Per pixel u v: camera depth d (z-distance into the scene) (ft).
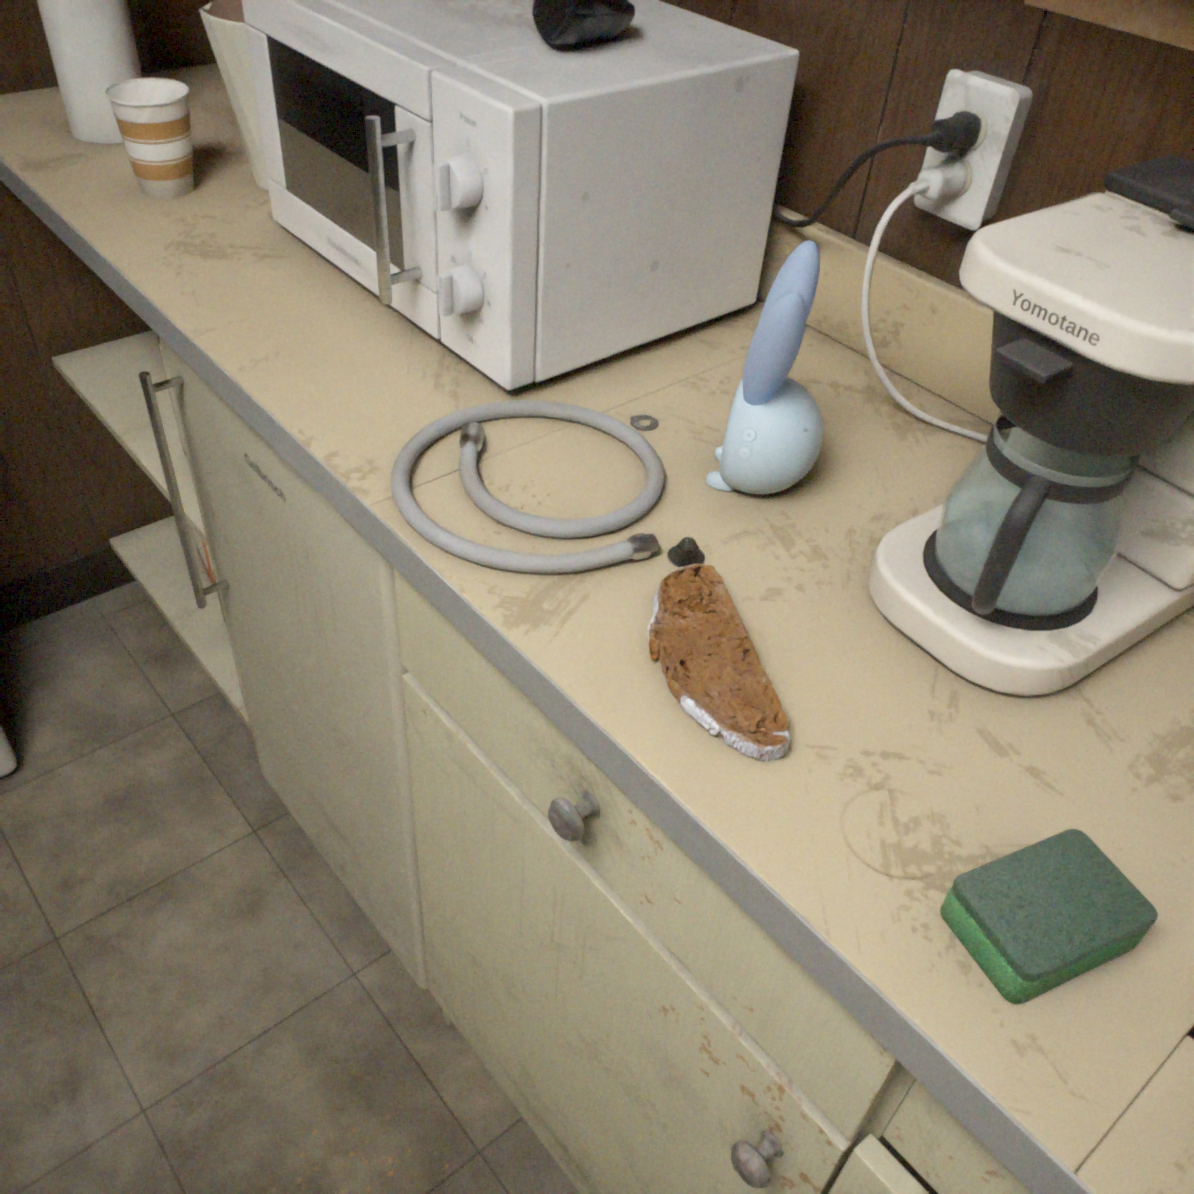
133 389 5.507
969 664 2.370
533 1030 3.625
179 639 6.466
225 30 3.783
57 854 5.308
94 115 4.428
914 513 2.895
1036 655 2.321
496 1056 4.118
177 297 3.546
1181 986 1.887
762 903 2.025
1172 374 1.854
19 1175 4.219
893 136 3.194
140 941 4.989
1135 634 2.465
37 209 4.184
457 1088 4.576
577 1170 3.882
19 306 5.456
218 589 4.491
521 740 2.735
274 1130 4.403
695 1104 2.799
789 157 3.520
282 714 4.691
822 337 3.616
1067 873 1.925
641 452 2.967
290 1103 4.487
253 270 3.726
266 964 4.943
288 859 5.368
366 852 4.512
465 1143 4.411
